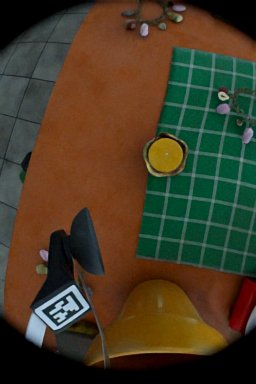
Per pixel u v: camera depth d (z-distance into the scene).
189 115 0.211
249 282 0.190
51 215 0.235
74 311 0.066
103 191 0.226
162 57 0.214
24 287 0.243
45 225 0.236
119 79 0.221
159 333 0.105
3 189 1.069
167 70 0.214
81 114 0.227
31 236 0.239
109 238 0.226
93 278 0.230
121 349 0.097
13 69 1.051
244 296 0.191
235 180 0.207
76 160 0.229
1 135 1.065
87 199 0.229
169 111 0.214
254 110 0.202
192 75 0.209
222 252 0.210
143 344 0.097
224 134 0.207
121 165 0.223
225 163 0.208
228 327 0.211
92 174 0.227
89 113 0.226
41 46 1.026
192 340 0.099
